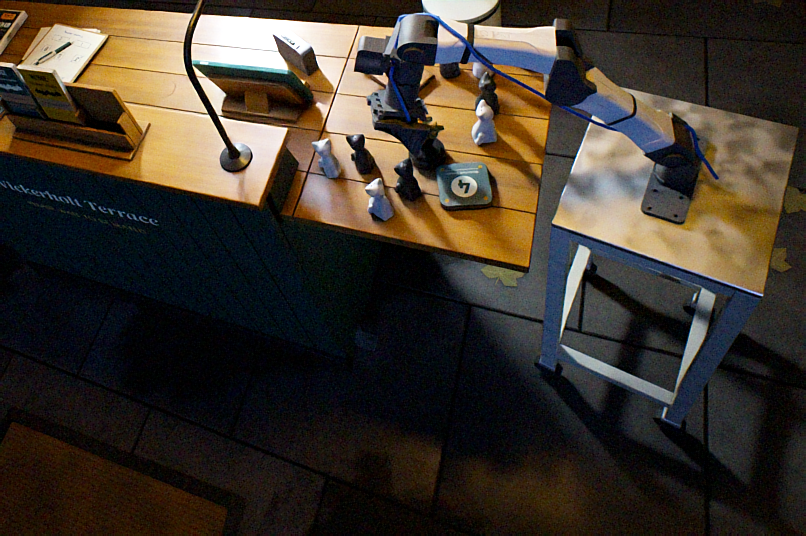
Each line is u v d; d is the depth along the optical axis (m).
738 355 1.840
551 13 2.764
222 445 2.095
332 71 1.689
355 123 1.568
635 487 1.728
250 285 1.833
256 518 1.943
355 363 2.129
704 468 1.712
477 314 2.111
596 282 2.066
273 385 2.163
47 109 1.532
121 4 3.690
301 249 1.614
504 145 1.417
